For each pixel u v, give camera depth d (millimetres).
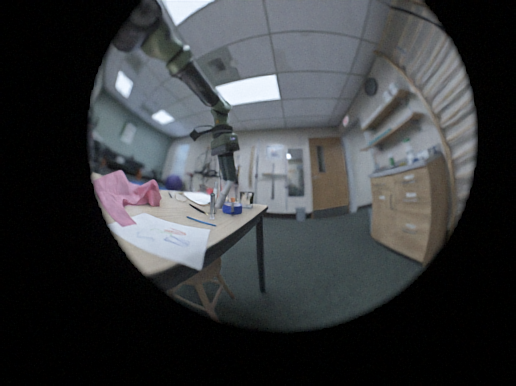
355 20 562
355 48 905
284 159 2645
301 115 2446
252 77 1474
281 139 2895
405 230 235
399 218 359
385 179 660
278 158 2672
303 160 2577
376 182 785
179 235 92
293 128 3002
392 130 764
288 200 2195
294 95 1868
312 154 2476
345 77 1388
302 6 556
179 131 3082
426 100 343
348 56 1045
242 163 2713
